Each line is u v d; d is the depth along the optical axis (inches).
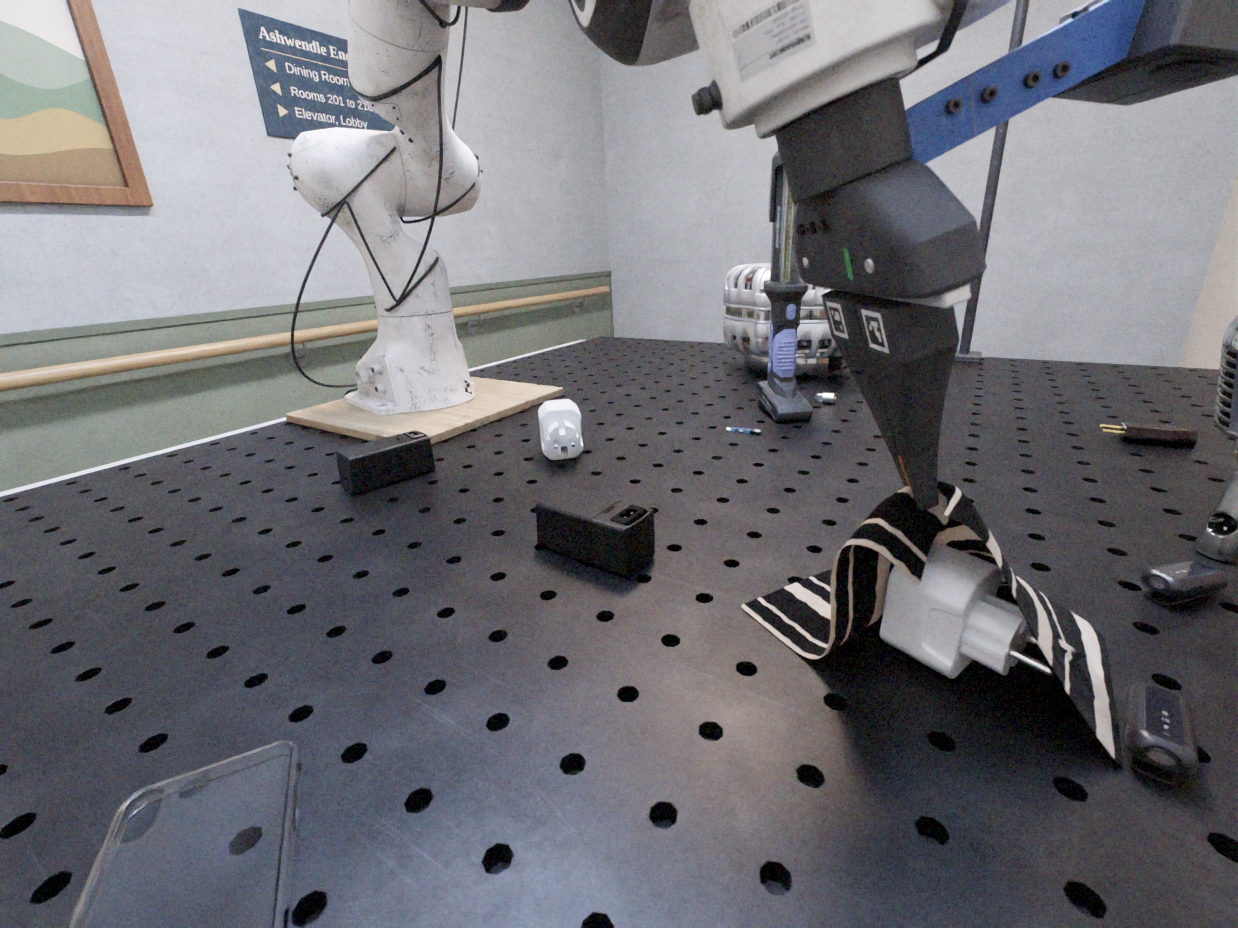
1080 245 79.75
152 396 56.48
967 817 9.21
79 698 12.68
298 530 20.16
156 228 54.87
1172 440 23.77
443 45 25.28
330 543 19.12
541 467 25.00
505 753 10.78
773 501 20.70
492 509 21.11
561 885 8.50
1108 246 78.20
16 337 47.73
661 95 104.72
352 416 32.52
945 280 7.40
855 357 10.79
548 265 104.83
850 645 13.51
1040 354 86.17
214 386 61.02
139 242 53.93
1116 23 8.21
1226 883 8.13
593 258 116.49
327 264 69.63
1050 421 27.90
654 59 11.28
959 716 11.14
